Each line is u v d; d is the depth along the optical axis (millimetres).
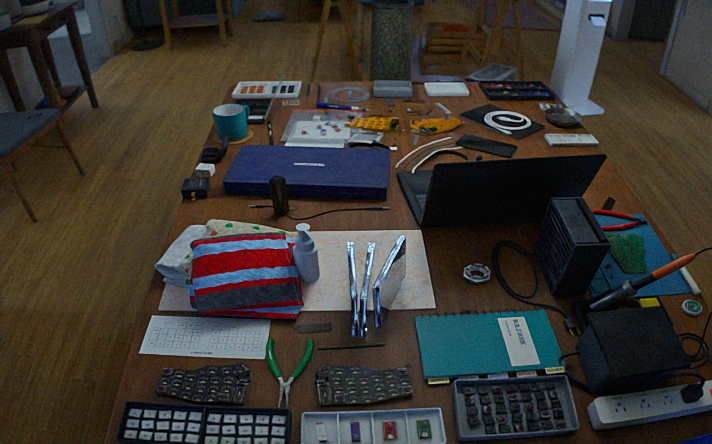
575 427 705
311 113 1539
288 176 1198
